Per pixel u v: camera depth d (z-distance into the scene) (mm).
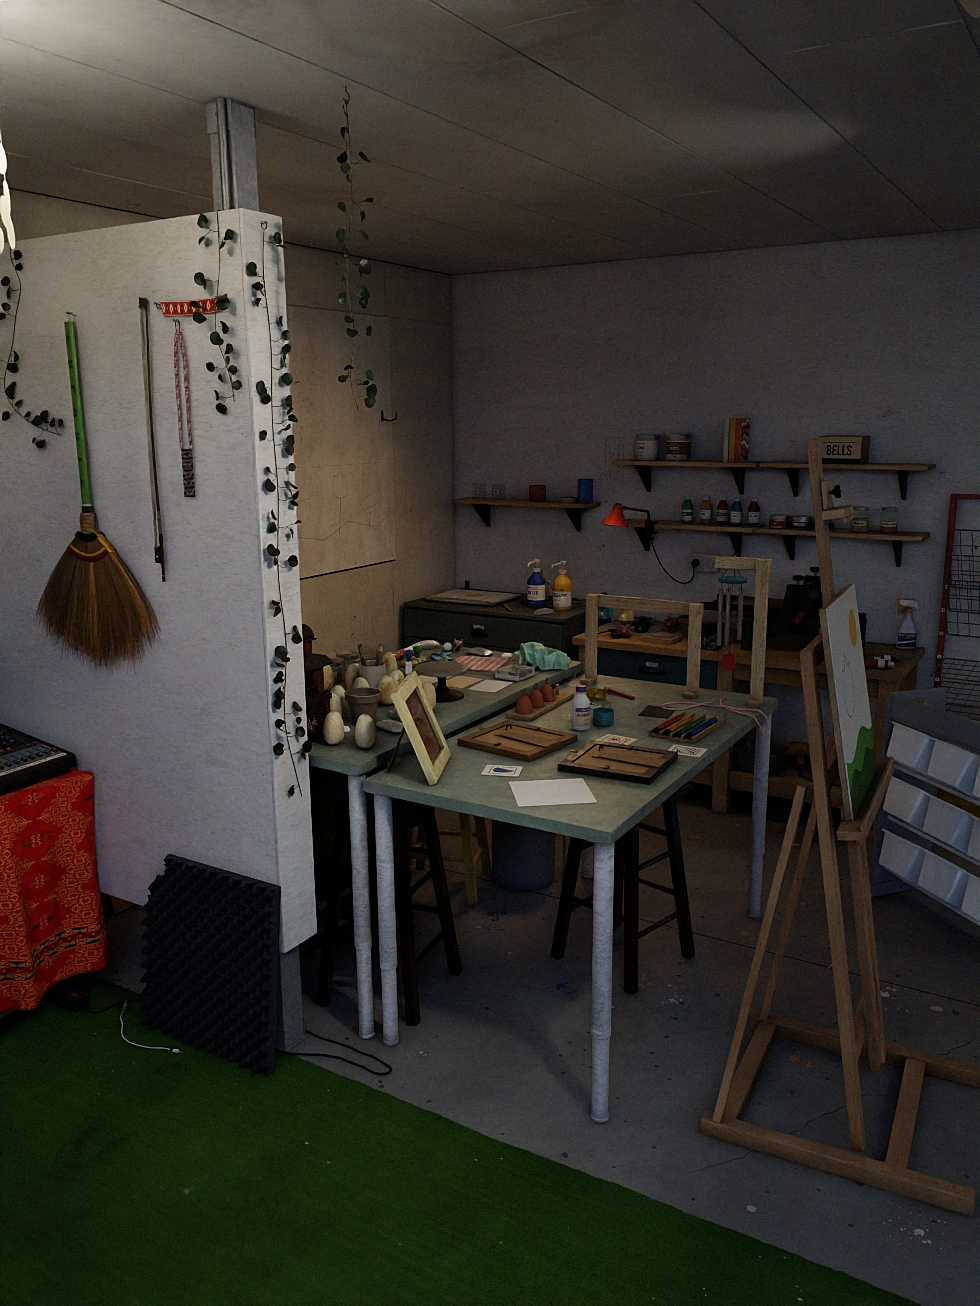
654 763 2923
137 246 2692
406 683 2893
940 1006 3245
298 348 4670
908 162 3171
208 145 2907
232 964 2982
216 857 2998
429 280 5467
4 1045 3077
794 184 3467
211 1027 3038
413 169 3208
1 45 2117
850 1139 2654
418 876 4192
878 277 4544
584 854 4142
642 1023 3168
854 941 3648
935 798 3642
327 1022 3187
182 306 2642
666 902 3951
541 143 2915
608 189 3516
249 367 2577
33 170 3178
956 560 4426
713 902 3948
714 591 5208
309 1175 2539
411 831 3949
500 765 2981
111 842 3240
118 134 2787
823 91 2463
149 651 2974
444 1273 2245
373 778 2890
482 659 4062
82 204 3666
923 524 4645
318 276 4739
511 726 3281
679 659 4786
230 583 2756
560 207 3814
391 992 3026
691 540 5219
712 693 3738
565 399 5424
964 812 3518
